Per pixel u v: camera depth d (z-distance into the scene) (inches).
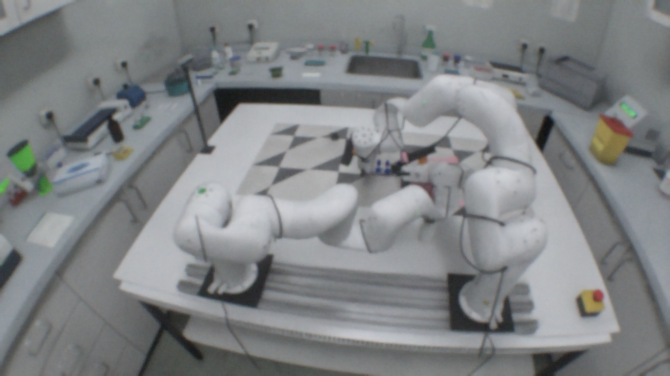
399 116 62.66
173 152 58.25
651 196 37.61
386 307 32.05
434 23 74.63
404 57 79.32
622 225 36.33
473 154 52.67
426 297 31.44
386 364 47.35
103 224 41.08
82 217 35.95
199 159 52.58
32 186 37.05
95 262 39.47
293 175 48.60
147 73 75.59
